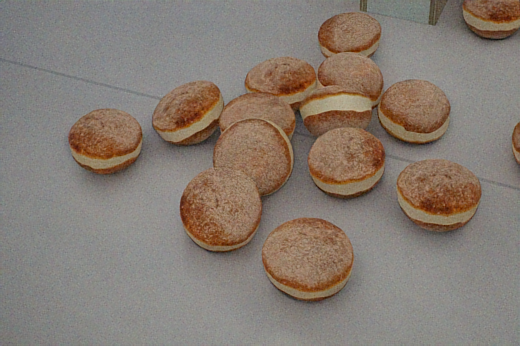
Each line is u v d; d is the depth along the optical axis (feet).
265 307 2.430
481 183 2.884
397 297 2.463
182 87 3.005
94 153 2.773
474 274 2.537
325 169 2.707
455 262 2.578
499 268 2.556
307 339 2.335
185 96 2.947
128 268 2.551
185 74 3.440
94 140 2.787
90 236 2.663
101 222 2.717
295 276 2.325
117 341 2.319
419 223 2.620
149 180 2.892
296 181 2.891
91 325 2.364
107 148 2.780
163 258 2.588
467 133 3.117
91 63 3.515
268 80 3.088
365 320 2.392
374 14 3.856
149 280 2.512
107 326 2.362
